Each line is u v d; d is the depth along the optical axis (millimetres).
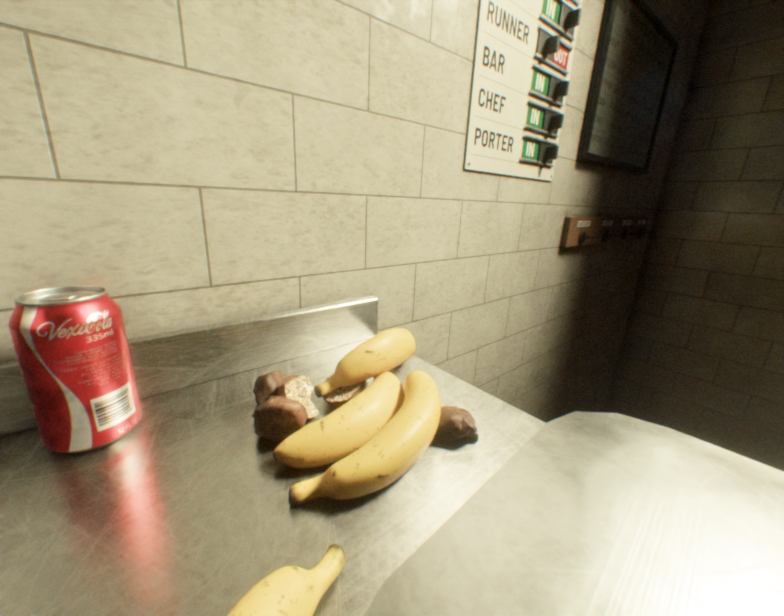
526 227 730
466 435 287
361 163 438
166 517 213
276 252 396
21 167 256
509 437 299
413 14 432
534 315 857
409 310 563
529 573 86
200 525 209
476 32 506
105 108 277
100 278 301
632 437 140
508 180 647
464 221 595
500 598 81
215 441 281
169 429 293
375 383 308
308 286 434
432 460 269
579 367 1172
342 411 268
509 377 855
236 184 352
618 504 106
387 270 511
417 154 492
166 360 338
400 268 527
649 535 96
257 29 330
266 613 138
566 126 730
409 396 282
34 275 275
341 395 324
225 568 185
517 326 815
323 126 395
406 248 524
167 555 191
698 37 1107
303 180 396
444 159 529
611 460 125
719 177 1148
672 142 1204
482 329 720
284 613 142
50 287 282
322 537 204
